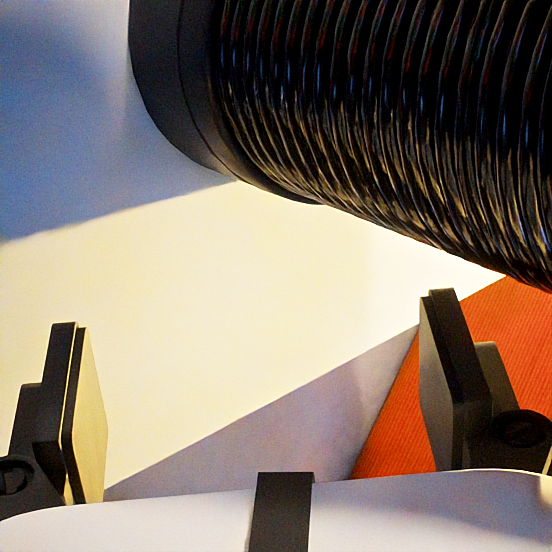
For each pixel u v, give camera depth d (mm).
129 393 277
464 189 176
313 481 172
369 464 489
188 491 442
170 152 262
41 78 236
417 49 178
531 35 160
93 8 238
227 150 234
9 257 244
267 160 229
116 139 252
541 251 171
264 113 215
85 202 252
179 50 229
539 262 173
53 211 248
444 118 174
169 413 286
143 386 279
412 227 203
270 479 165
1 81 230
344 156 201
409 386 486
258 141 226
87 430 215
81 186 250
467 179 175
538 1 160
